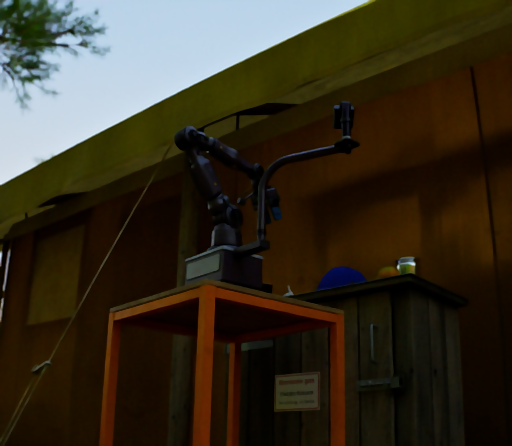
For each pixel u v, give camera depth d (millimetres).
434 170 2931
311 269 3259
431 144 2981
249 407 2343
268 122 3714
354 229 3150
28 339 4934
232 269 2011
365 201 3152
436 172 2921
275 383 2293
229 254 2019
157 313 2084
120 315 2047
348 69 3932
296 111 3587
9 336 5159
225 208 2150
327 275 2399
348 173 3272
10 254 5525
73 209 4858
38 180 4440
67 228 4977
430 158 2964
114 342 2057
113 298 4320
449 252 2763
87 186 5979
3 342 5201
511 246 2574
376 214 3086
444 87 3011
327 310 1994
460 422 2158
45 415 4495
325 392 2143
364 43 2726
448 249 2771
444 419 2067
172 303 1825
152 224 4247
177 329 2230
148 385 3839
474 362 2541
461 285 2680
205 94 3389
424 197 2930
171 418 3316
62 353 4551
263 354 2371
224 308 1985
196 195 3758
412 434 1908
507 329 2488
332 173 3343
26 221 5411
